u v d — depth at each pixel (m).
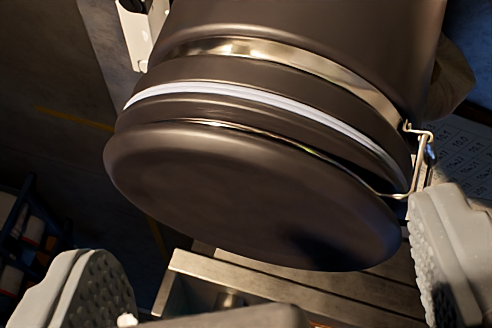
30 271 4.378
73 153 3.390
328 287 1.027
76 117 2.899
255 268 1.037
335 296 0.992
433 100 0.331
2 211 4.002
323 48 0.178
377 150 0.177
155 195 0.220
